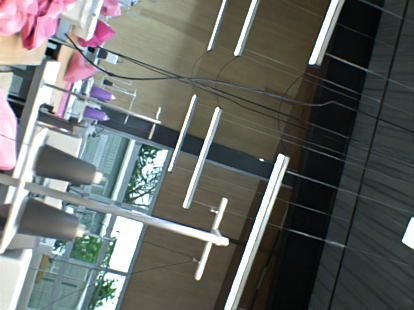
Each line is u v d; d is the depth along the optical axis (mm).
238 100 9047
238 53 5363
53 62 2344
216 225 886
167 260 9366
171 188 9116
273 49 8993
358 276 8167
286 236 9302
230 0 8680
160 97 8764
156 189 9001
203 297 9655
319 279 9478
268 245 9706
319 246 9589
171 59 8676
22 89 4419
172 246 9333
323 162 9271
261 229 3248
